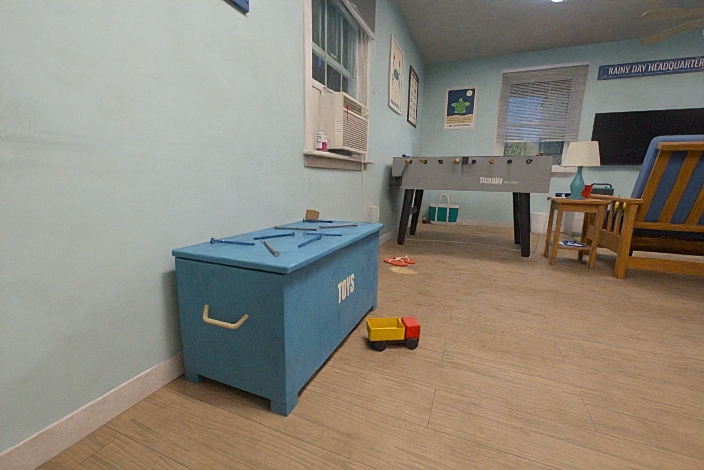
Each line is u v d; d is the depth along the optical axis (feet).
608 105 12.896
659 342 4.493
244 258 2.883
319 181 6.310
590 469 2.487
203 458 2.521
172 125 3.245
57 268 2.451
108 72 2.660
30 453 2.365
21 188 2.219
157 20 3.007
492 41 12.713
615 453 2.638
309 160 5.786
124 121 2.812
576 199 8.225
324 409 3.078
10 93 2.126
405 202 10.542
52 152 2.361
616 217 7.880
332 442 2.696
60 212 2.438
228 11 3.794
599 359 4.034
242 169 4.251
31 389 2.368
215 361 3.232
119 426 2.825
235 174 4.138
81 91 2.496
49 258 2.400
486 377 3.623
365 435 2.776
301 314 3.053
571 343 4.421
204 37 3.511
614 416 3.055
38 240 2.330
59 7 2.325
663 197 6.997
